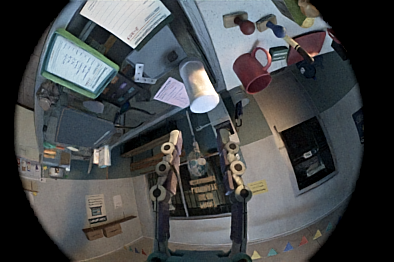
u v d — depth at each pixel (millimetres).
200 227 1659
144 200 2360
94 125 393
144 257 1298
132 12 122
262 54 270
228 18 158
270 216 1234
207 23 178
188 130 2265
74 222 1056
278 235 1047
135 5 112
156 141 2165
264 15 156
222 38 216
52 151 452
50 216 697
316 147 1147
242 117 1829
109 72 220
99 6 86
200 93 204
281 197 1246
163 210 77
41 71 105
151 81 290
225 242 1393
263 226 1229
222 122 1596
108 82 228
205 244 1503
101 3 83
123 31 148
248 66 250
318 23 117
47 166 959
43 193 780
